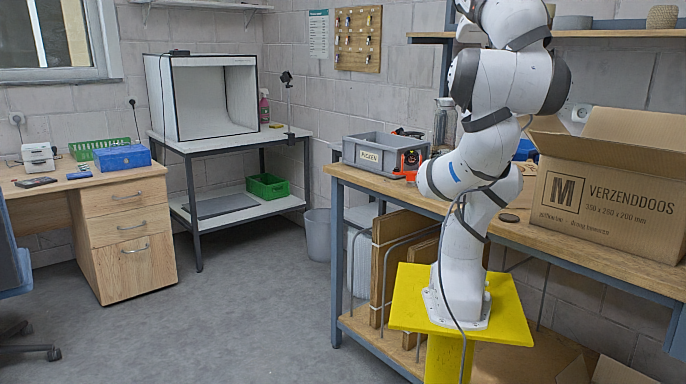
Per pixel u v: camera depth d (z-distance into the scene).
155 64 2.706
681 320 0.964
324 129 3.032
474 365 1.738
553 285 1.970
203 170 3.370
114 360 2.017
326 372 1.962
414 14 2.266
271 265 2.894
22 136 2.594
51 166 2.291
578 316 1.909
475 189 0.996
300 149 3.308
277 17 3.198
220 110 3.283
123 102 2.894
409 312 1.142
